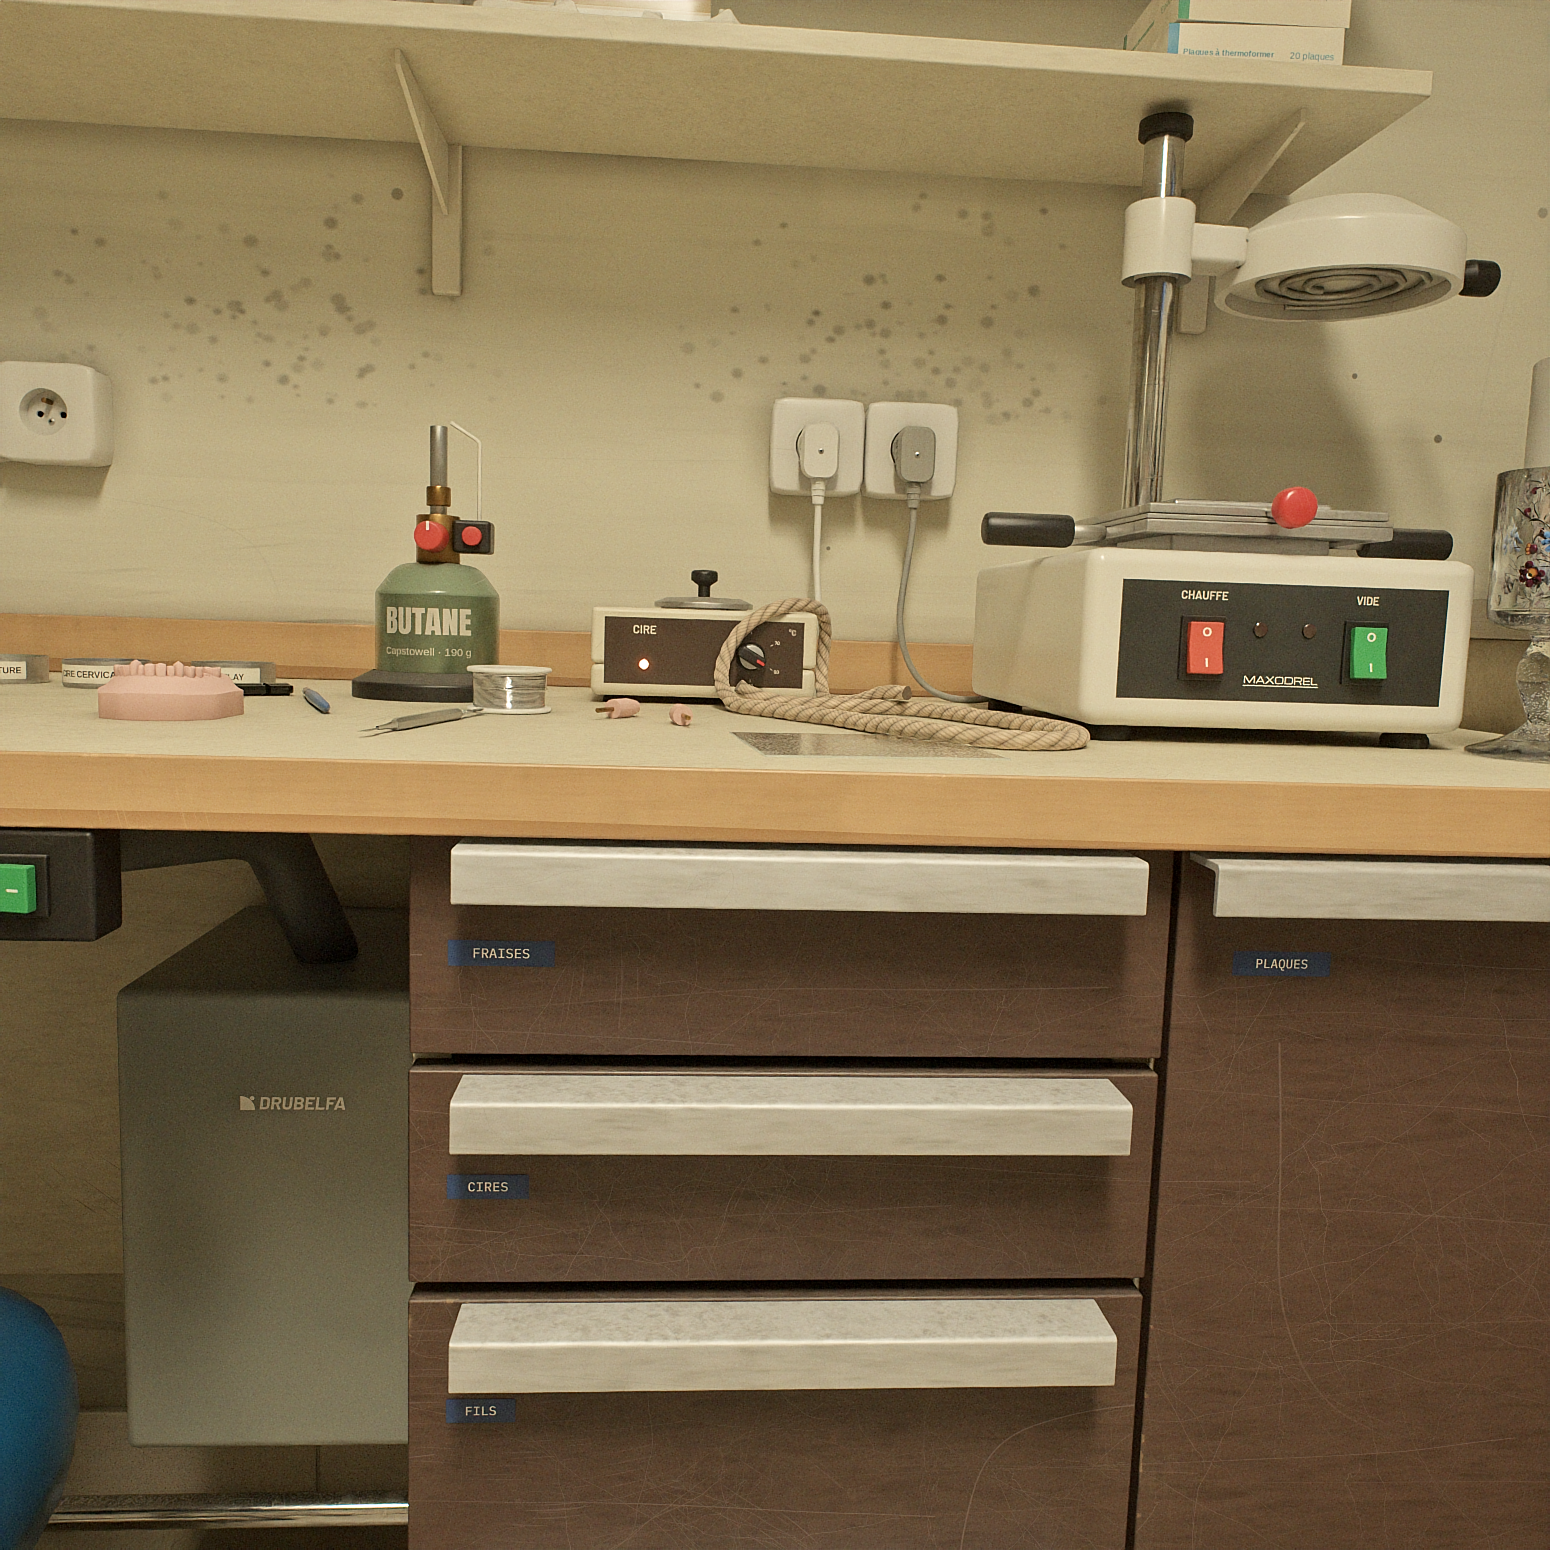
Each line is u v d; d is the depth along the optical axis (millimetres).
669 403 1145
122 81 981
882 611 1180
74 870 543
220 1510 1013
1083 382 1169
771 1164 605
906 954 598
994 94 952
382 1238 904
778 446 1117
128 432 1115
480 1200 597
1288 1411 639
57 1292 1198
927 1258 616
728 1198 605
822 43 895
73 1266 1165
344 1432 919
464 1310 596
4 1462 558
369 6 871
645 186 1122
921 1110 571
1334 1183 627
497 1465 612
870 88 948
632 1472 618
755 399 1150
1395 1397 642
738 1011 595
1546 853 589
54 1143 1151
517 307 1126
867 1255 613
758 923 591
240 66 947
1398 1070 622
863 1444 625
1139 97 948
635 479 1151
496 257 1120
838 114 999
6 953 1128
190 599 1135
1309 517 741
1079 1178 617
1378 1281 634
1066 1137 578
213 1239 896
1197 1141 619
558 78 949
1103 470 1180
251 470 1126
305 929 923
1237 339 1175
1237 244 966
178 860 823
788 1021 597
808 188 1132
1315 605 756
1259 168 1027
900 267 1146
